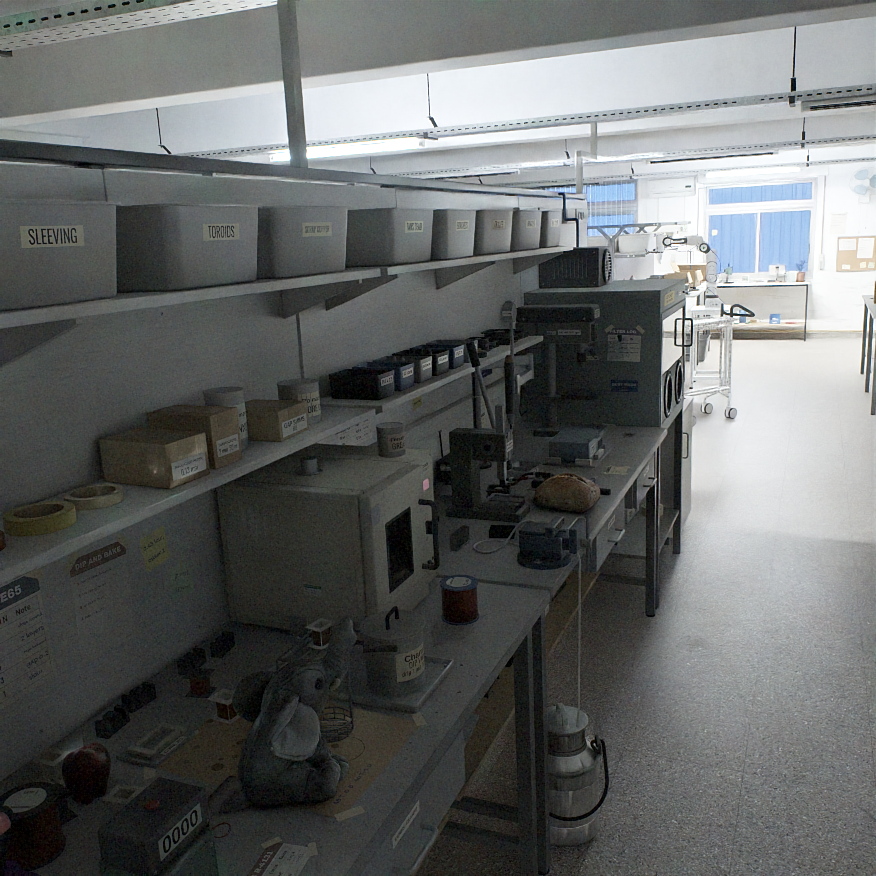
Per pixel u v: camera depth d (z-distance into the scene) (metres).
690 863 2.517
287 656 1.909
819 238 12.879
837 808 2.720
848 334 13.008
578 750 2.594
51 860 1.322
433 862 2.571
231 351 2.087
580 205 5.107
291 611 2.021
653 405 3.973
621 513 3.198
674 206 13.563
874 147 12.070
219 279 1.654
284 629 2.078
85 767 1.431
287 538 1.978
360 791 1.454
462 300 3.437
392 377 2.456
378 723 1.655
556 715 2.656
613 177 12.148
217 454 1.746
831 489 5.887
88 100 4.498
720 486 6.074
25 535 1.390
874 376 7.917
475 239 2.960
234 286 1.649
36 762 1.508
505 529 2.627
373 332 2.755
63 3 4.422
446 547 2.569
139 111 8.559
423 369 2.650
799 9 3.185
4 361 1.425
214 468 1.744
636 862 2.531
